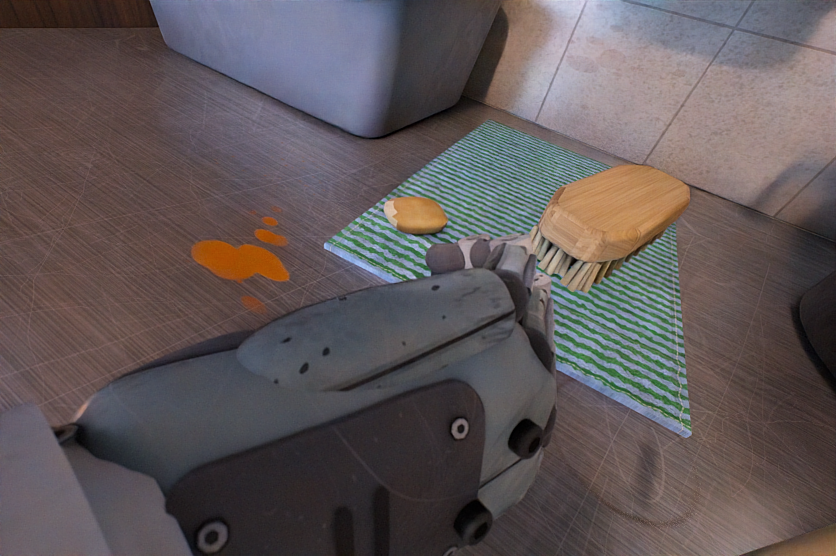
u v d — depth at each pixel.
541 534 0.153
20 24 0.418
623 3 0.432
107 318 0.185
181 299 0.201
